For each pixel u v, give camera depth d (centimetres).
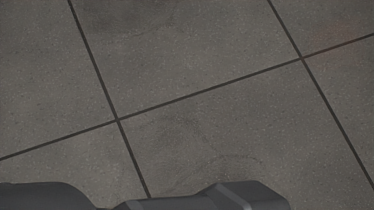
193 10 151.3
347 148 136.1
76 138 138.6
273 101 141.0
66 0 153.4
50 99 142.7
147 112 140.7
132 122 139.8
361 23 148.7
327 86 142.2
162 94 142.4
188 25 149.6
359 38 147.1
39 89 143.8
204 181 133.9
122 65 145.7
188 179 134.2
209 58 145.9
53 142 138.4
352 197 131.6
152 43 147.9
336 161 134.9
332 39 147.1
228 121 139.4
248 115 139.8
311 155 135.6
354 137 137.0
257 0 152.0
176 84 143.4
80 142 138.2
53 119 140.6
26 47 148.4
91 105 141.8
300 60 145.1
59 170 135.7
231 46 147.0
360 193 131.9
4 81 144.8
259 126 138.7
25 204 34.1
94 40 148.6
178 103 141.4
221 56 146.0
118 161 136.2
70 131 139.3
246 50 146.5
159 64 145.6
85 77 144.7
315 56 145.4
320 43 146.7
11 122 140.6
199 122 139.4
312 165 134.7
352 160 134.9
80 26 150.3
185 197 38.3
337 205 131.0
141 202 36.7
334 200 131.4
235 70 144.4
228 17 150.2
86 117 140.6
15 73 145.6
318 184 133.0
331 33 147.8
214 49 146.8
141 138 138.3
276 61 145.1
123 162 136.1
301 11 150.4
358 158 135.1
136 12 151.5
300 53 145.8
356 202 131.1
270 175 134.1
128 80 144.1
